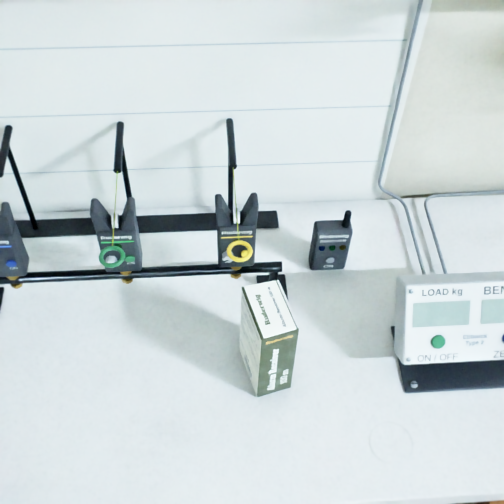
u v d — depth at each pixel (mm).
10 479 758
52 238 965
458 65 858
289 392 830
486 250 971
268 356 749
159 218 987
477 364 855
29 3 731
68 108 848
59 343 863
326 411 816
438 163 998
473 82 882
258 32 780
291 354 765
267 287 755
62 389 825
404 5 766
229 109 868
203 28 771
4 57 782
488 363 856
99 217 759
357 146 936
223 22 767
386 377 845
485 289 787
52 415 804
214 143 913
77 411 808
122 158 870
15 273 823
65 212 994
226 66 815
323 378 843
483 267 952
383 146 940
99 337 870
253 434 796
